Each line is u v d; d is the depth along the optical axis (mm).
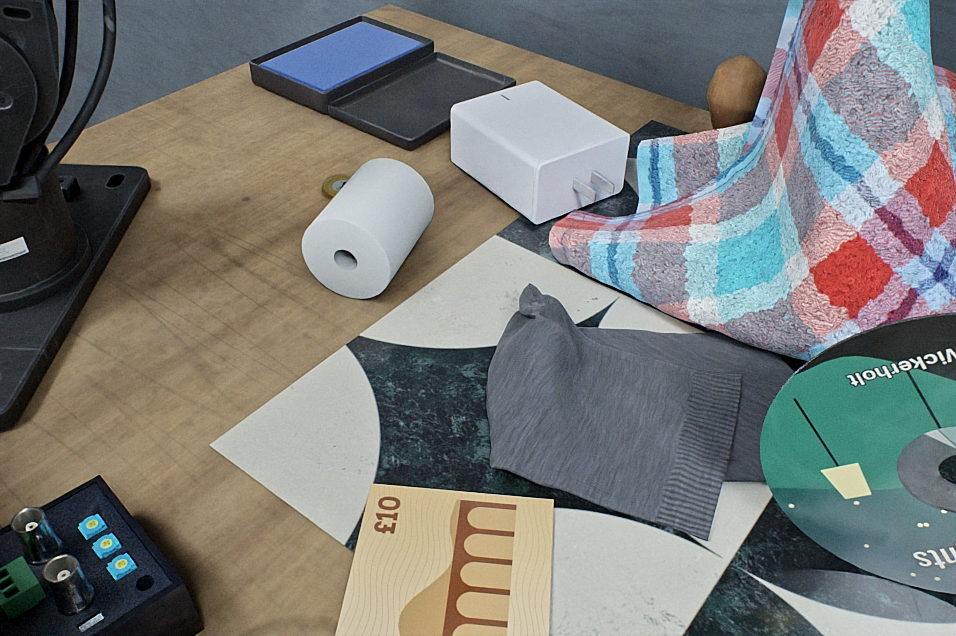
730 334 372
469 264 434
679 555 307
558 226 436
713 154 454
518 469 326
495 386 351
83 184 462
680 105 575
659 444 341
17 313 381
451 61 605
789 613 291
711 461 335
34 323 377
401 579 295
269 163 504
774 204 383
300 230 454
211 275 423
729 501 326
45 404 355
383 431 348
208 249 439
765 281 367
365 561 300
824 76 333
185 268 426
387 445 342
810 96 343
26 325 376
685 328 401
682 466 333
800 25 362
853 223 327
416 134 529
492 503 320
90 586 259
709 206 422
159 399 359
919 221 328
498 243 449
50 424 346
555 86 592
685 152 462
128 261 429
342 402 359
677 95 602
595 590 295
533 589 293
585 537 312
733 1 543
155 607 260
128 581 264
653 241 408
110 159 503
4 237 365
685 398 360
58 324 378
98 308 401
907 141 323
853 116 324
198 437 343
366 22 637
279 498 322
